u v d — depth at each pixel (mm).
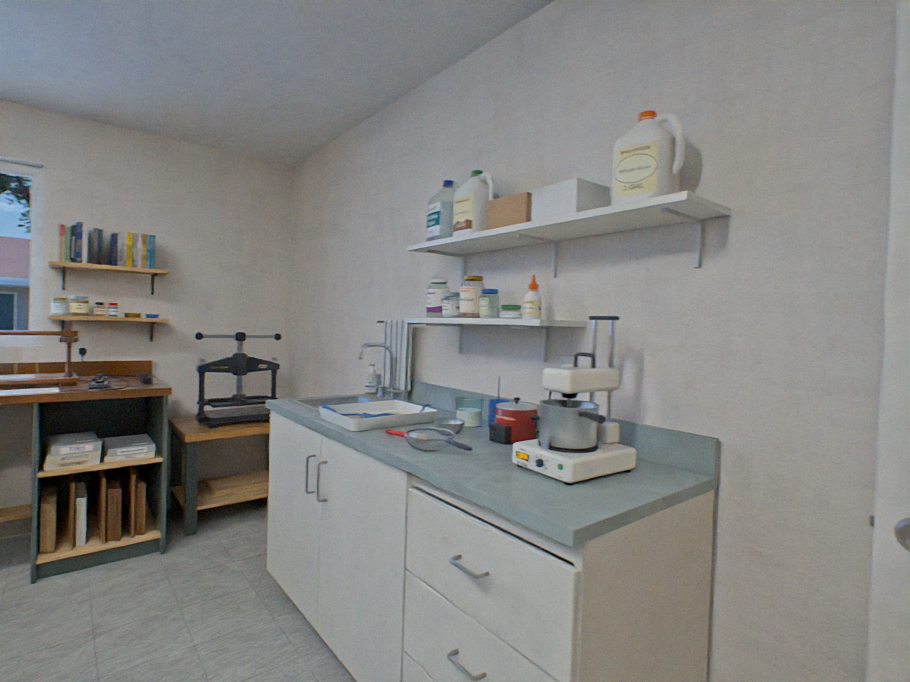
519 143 1876
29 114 2780
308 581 1917
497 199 1675
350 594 1641
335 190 3140
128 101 2680
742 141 1259
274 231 3652
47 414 2839
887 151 1037
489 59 2014
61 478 2889
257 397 3297
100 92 2582
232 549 2710
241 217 3505
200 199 3337
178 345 3284
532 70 1828
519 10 1810
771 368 1202
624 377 1515
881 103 1046
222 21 1932
